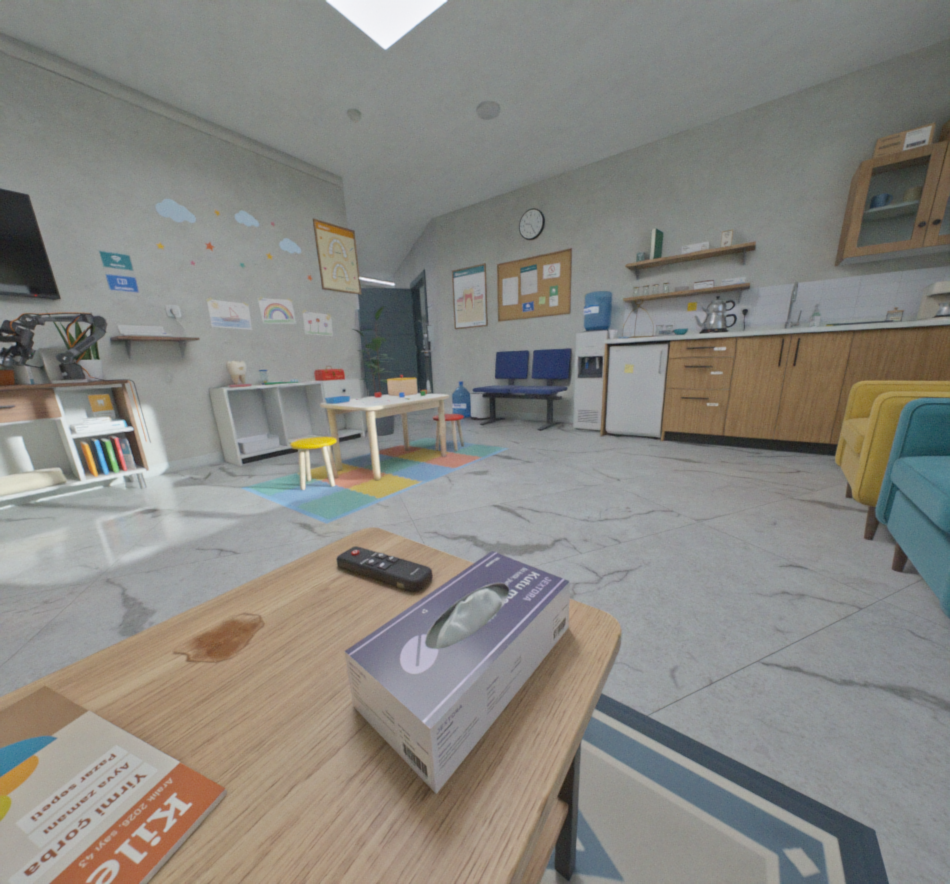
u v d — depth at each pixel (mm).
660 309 3414
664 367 3032
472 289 4569
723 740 720
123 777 285
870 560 1304
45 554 1567
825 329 2371
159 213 2537
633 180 3315
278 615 473
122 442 2323
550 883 529
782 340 2512
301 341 3450
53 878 229
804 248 2770
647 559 1362
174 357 2699
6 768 295
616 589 1195
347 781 282
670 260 3166
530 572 437
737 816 597
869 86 2420
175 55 2126
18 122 2024
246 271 3011
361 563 555
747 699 803
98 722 331
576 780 486
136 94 2379
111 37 1997
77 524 1867
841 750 695
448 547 1502
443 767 274
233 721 333
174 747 312
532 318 4194
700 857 550
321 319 3582
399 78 2359
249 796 275
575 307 3879
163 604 1203
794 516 1666
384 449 3219
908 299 2523
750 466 2402
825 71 2432
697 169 3033
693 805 614
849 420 1729
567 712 330
